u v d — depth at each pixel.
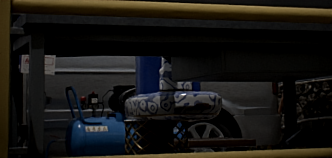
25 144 6.484
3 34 1.992
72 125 5.704
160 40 2.337
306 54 2.554
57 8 2.070
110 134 5.703
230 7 2.265
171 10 2.191
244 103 7.279
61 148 6.576
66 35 2.232
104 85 6.790
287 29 2.474
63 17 2.206
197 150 7.067
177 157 2.127
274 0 2.475
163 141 3.283
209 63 2.523
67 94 5.919
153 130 3.271
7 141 1.951
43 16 2.185
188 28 2.357
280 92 10.375
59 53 2.684
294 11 2.342
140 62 3.322
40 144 2.143
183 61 2.745
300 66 2.538
